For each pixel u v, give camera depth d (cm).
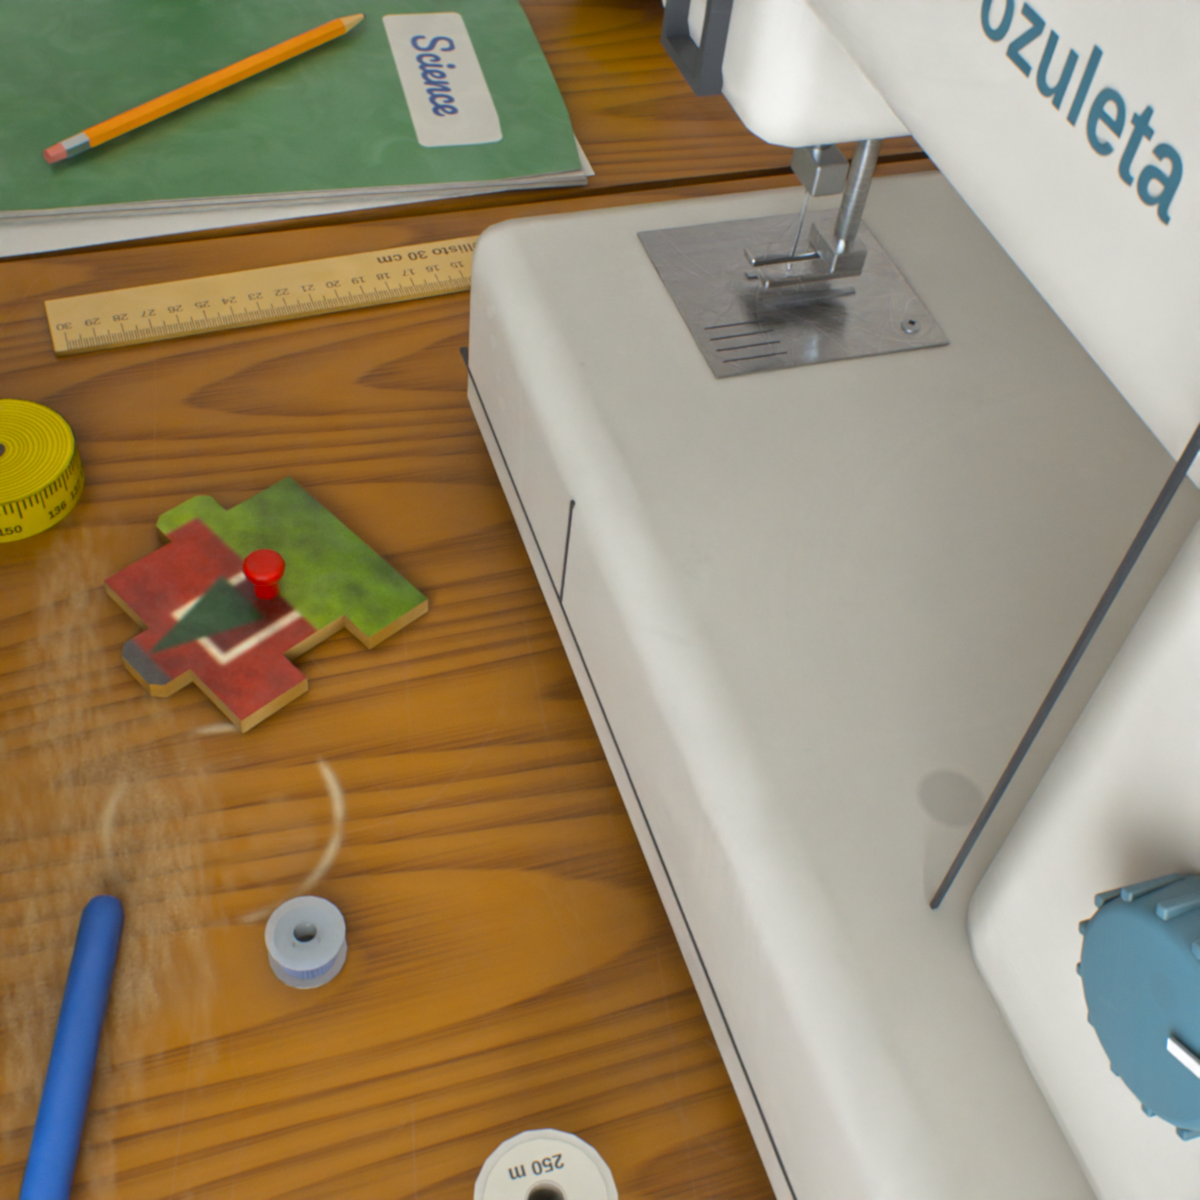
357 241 56.8
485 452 49.6
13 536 45.0
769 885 30.1
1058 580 36.1
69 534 45.5
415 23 66.7
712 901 32.7
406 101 62.2
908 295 43.2
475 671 43.3
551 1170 29.4
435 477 48.6
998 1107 26.9
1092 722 23.5
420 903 38.1
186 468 47.9
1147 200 20.4
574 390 39.4
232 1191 32.9
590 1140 34.4
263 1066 34.9
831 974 28.6
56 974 36.0
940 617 34.9
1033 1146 26.5
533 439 41.0
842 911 29.4
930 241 45.3
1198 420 20.3
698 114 65.2
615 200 60.2
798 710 32.7
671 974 37.3
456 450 49.5
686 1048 36.1
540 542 42.4
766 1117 31.8
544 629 44.6
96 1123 33.6
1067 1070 25.8
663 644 34.1
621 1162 34.1
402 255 56.0
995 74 23.3
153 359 51.3
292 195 57.3
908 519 37.0
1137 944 20.7
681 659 33.7
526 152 60.4
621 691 36.9
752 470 37.8
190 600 43.3
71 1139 32.6
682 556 35.5
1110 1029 21.7
